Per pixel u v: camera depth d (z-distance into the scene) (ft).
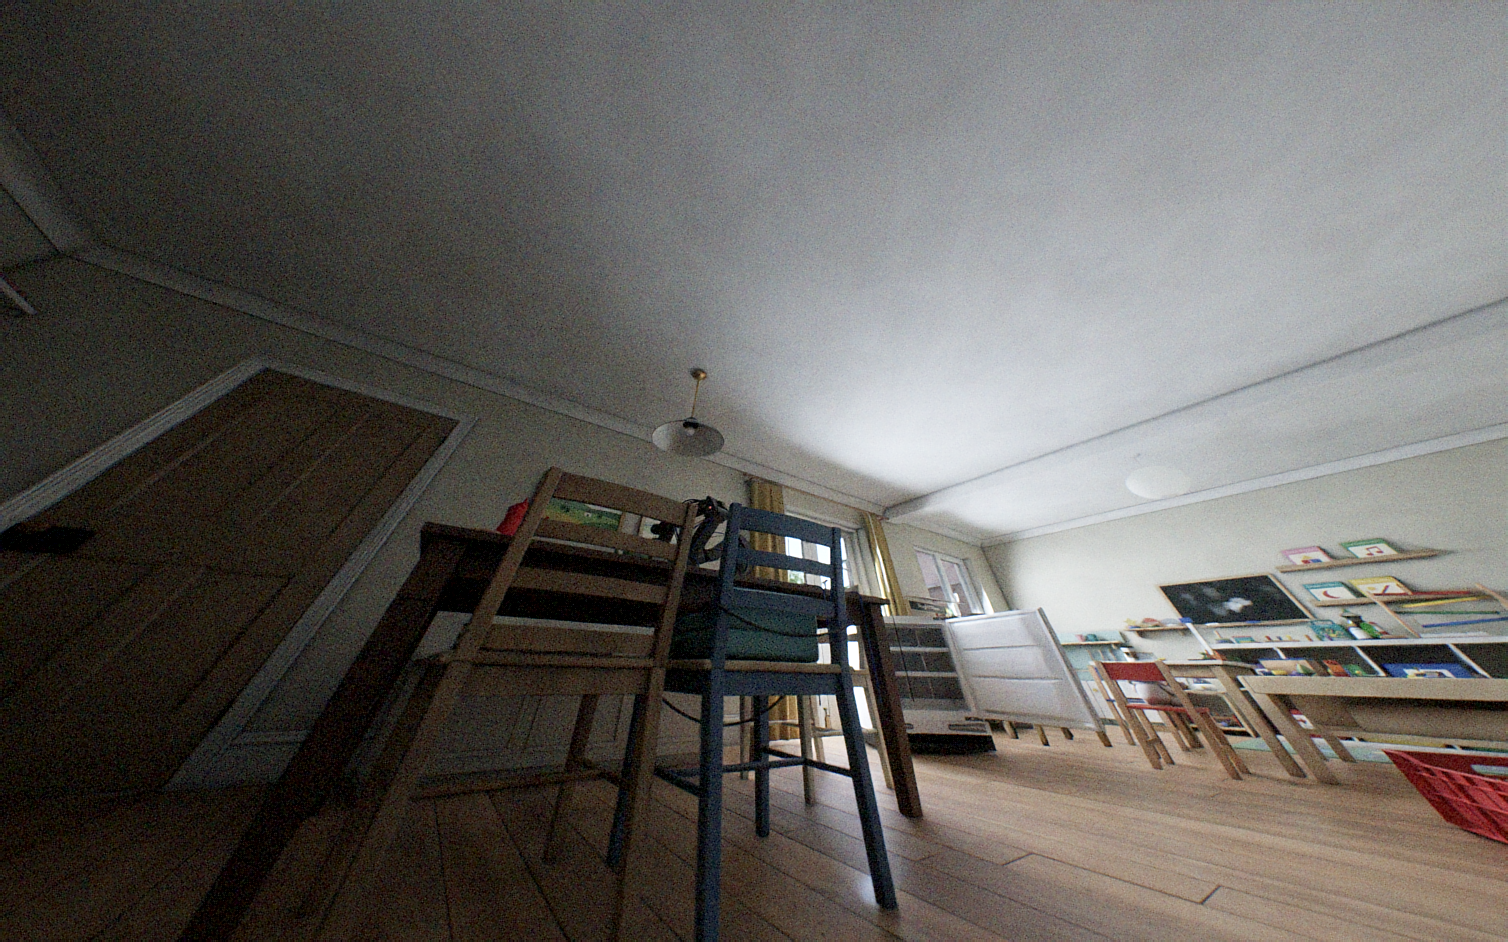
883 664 4.270
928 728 6.487
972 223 5.204
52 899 2.000
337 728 1.955
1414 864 2.755
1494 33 3.605
